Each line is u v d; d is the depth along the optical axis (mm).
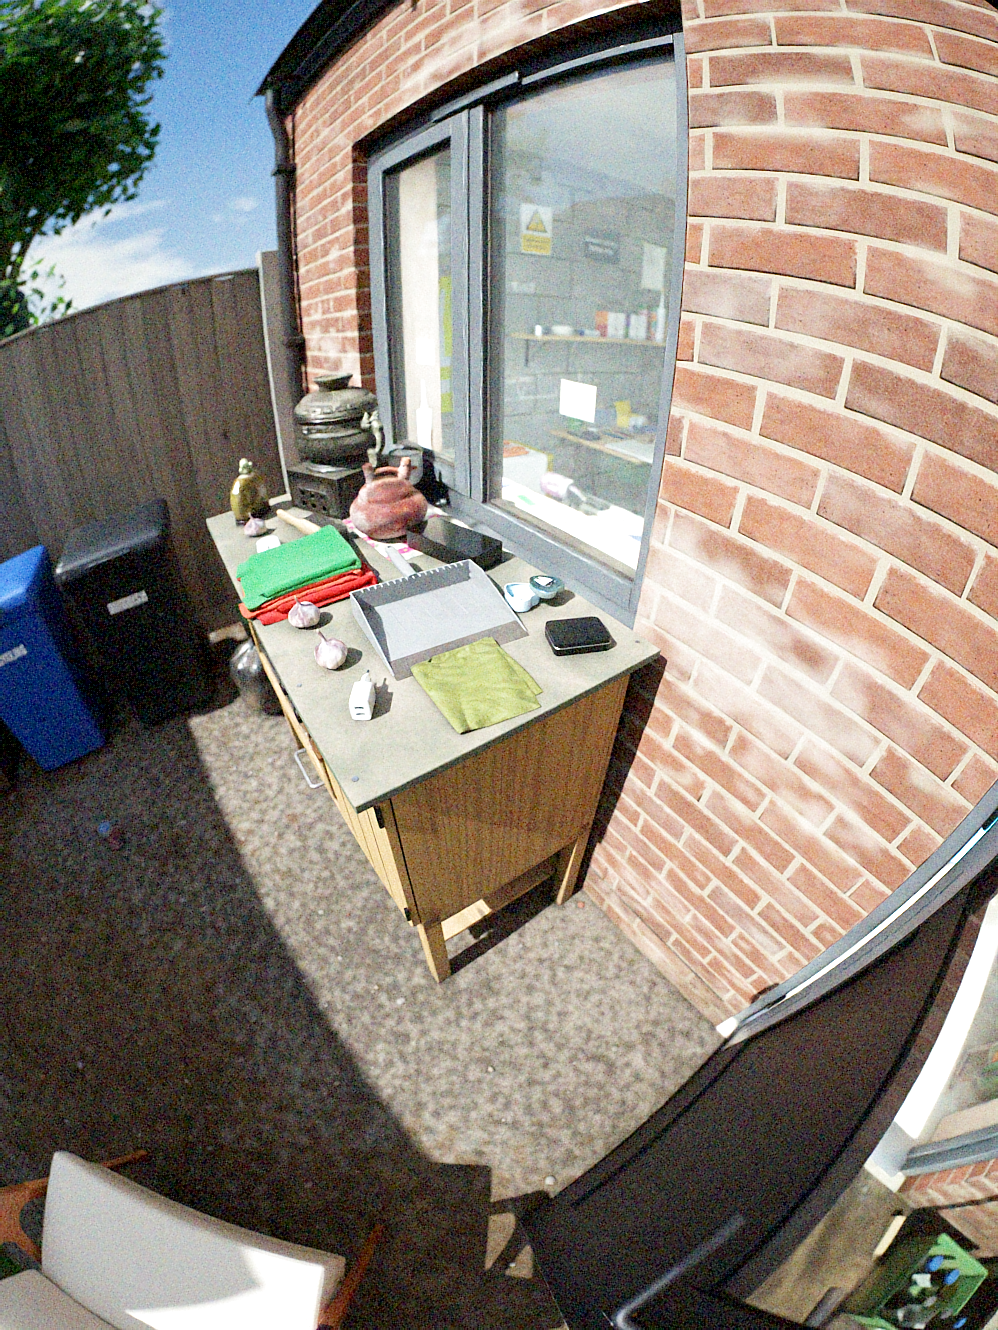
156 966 1223
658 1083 1032
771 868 831
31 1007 992
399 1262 649
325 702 749
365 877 1542
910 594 480
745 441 600
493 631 878
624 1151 821
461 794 803
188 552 2266
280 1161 839
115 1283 246
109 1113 817
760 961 919
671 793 1009
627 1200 523
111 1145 739
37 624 1427
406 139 845
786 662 682
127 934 1287
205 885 1470
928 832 533
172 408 1839
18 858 1415
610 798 1204
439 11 446
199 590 2408
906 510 448
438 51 543
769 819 801
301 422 1155
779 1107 458
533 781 918
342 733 702
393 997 1244
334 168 1070
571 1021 1192
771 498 606
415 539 1104
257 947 1326
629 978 1281
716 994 1091
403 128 827
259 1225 676
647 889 1209
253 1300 332
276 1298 350
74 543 1529
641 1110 978
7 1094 719
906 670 516
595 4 284
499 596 928
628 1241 365
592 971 1305
